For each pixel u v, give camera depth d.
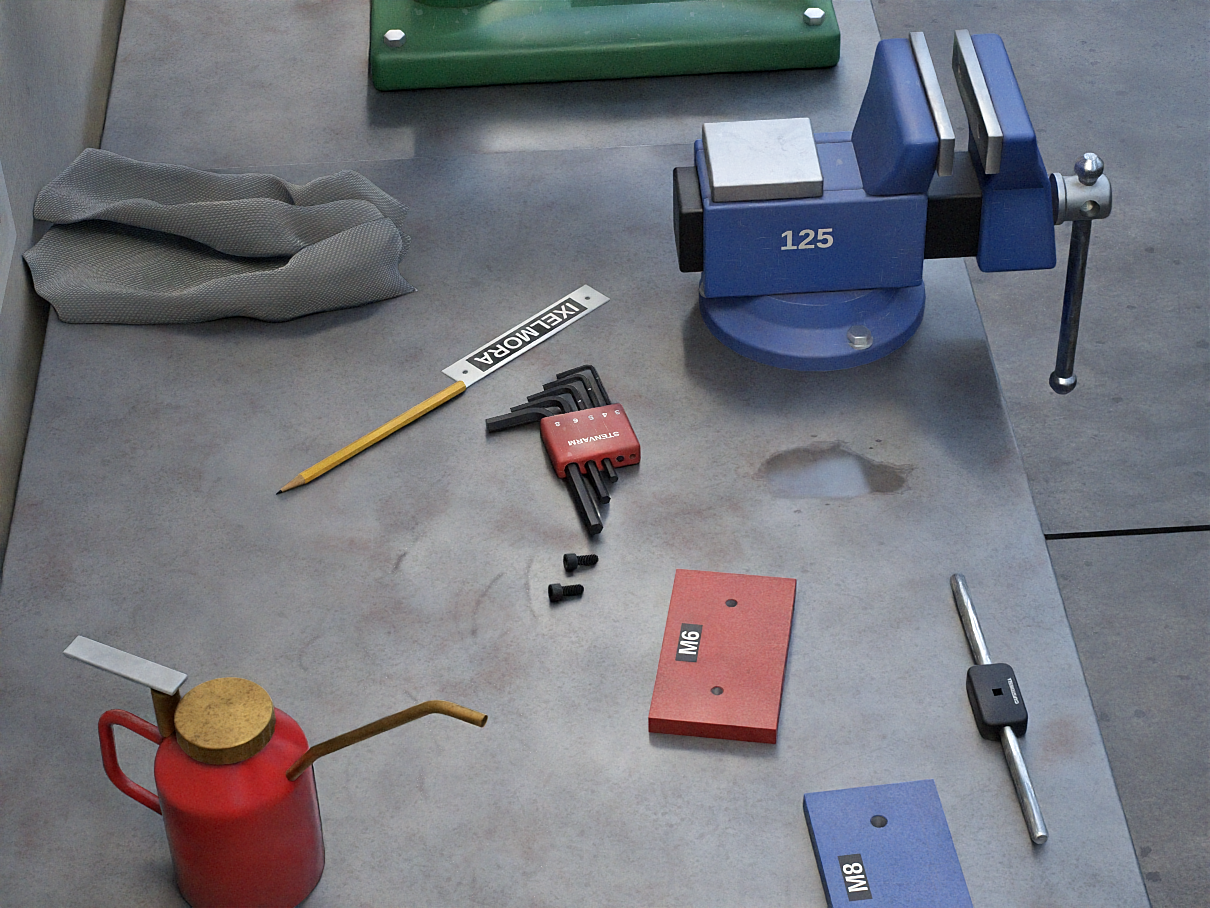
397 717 1.152
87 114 1.984
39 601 1.453
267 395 1.594
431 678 1.397
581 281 1.678
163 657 1.415
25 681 1.403
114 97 1.964
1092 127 3.342
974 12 3.578
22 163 1.711
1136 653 2.588
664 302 1.658
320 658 1.411
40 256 1.707
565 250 1.706
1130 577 2.675
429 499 1.513
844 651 1.405
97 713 1.383
